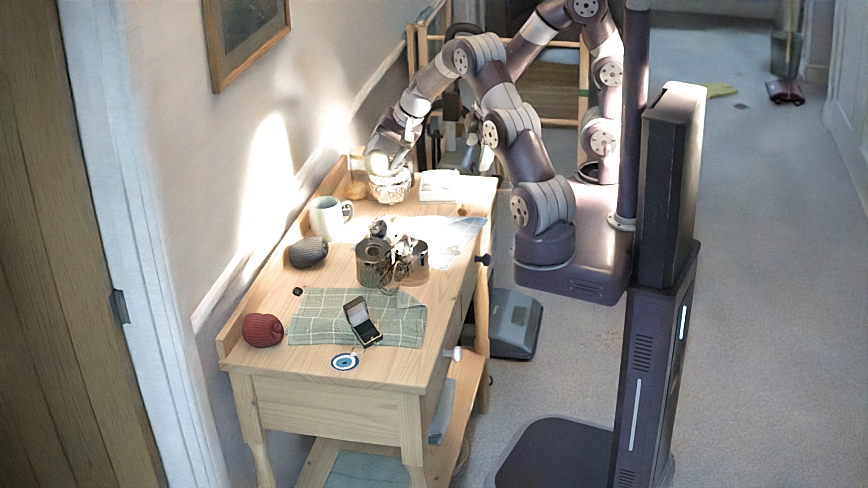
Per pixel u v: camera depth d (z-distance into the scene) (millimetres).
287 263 2195
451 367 2732
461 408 2565
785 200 4065
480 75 1792
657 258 1803
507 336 3122
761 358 3056
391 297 2048
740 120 4903
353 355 1861
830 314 3253
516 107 1776
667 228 1764
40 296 1665
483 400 2869
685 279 1883
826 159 4442
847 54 4336
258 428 1960
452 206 2412
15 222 1588
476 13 4674
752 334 3183
